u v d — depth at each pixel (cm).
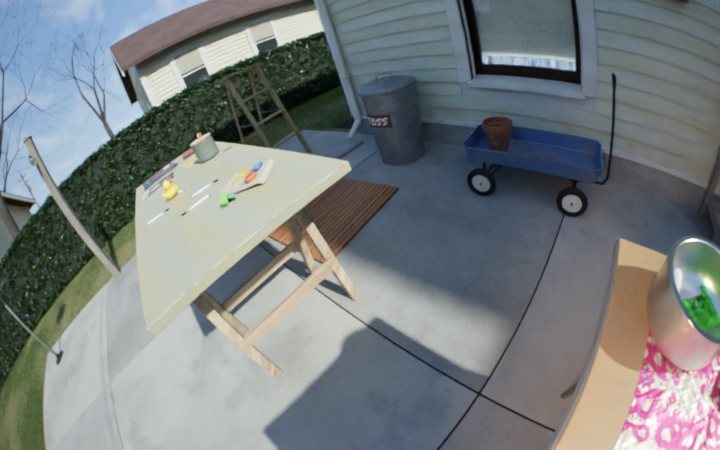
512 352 94.5
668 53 66.0
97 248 207.9
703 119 66.4
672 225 99.9
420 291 131.3
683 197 101.8
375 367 107.4
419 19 172.1
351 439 85.0
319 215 200.8
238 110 457.4
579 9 93.1
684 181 96.8
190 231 81.4
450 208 171.3
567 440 20.1
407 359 106.5
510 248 134.2
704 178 81.7
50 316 219.0
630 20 73.8
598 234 119.9
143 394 112.1
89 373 128.2
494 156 149.1
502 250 134.9
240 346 99.7
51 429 72.9
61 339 171.4
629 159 126.1
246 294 128.1
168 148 383.1
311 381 108.4
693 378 14.5
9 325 153.4
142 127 336.5
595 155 131.5
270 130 452.1
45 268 235.1
